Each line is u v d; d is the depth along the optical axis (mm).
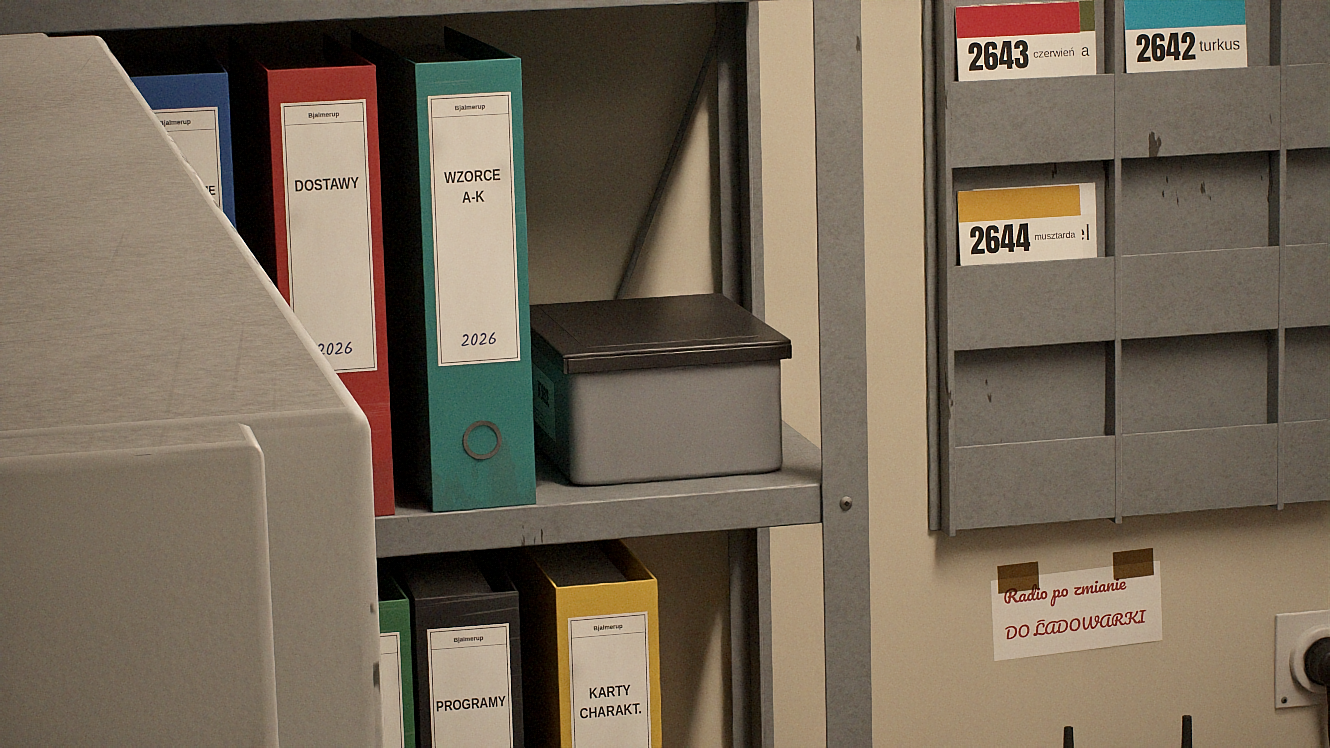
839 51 2383
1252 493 2827
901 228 2748
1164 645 2866
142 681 404
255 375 444
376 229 2339
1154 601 2856
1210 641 2874
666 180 2679
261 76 2341
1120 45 2729
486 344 2370
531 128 2665
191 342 470
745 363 2456
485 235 2356
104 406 426
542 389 2537
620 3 2346
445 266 2353
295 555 421
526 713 2574
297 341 468
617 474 2450
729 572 2749
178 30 2591
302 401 426
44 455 398
